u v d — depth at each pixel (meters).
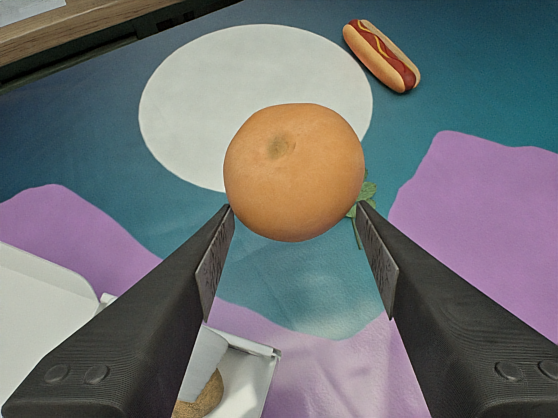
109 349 0.071
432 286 0.089
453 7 0.517
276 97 0.433
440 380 0.072
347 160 0.130
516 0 0.525
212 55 0.475
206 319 0.111
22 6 0.531
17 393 0.062
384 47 0.427
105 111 0.429
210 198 0.364
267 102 0.429
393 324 0.300
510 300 0.307
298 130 0.129
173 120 0.418
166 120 0.419
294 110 0.135
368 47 0.431
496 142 0.392
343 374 0.282
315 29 0.497
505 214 0.348
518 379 0.059
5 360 0.205
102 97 0.441
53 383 0.063
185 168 0.384
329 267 0.326
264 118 0.140
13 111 0.433
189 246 0.118
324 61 0.464
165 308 0.085
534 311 0.302
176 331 0.085
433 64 0.457
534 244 0.332
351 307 0.307
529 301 0.306
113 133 0.411
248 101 0.431
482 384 0.060
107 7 0.531
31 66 0.583
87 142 0.405
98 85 0.452
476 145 0.391
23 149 0.403
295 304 0.310
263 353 0.232
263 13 0.519
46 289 0.224
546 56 0.461
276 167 0.128
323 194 0.128
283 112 0.137
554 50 0.467
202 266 0.108
